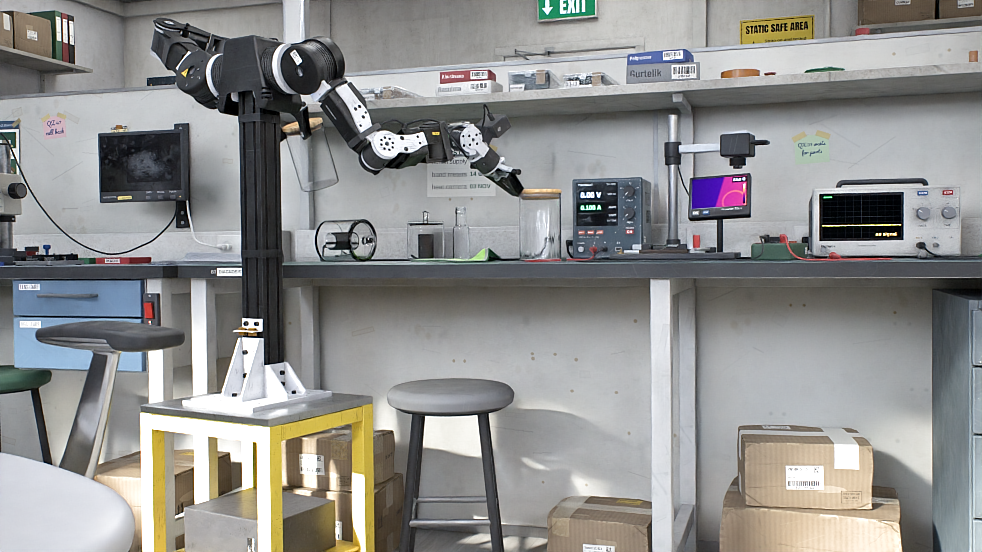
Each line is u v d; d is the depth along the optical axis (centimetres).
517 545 254.2
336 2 644.9
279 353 205.3
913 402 231.7
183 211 289.4
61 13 600.0
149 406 198.4
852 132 233.9
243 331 199.9
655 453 192.0
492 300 262.4
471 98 232.8
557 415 257.9
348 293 275.3
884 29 522.5
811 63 236.3
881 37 231.2
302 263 234.9
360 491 206.4
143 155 270.4
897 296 232.0
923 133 229.3
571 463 257.2
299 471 243.1
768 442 201.9
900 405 232.5
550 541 226.1
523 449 261.1
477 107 240.2
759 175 240.7
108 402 115.5
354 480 207.2
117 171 273.1
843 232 208.9
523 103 234.4
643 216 226.1
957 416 189.3
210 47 224.4
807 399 238.8
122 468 254.2
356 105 193.6
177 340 111.8
